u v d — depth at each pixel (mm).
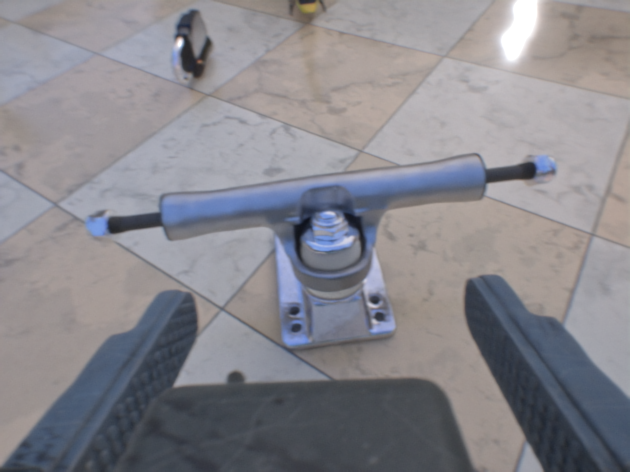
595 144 285
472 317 133
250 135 315
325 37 409
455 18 417
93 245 254
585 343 197
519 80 340
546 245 234
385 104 330
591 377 88
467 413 180
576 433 77
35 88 378
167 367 119
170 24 448
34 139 328
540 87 332
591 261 225
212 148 308
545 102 319
